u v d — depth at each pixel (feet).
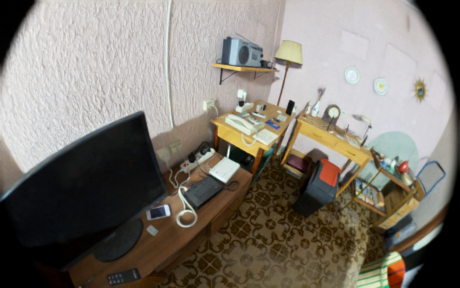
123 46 1.089
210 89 2.709
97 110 1.181
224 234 3.069
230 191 2.390
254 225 3.333
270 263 2.387
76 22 0.468
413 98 1.458
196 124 2.860
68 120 0.880
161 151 2.276
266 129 2.931
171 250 1.398
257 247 2.783
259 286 1.884
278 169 5.302
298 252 2.557
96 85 1.049
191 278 1.985
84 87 0.929
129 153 1.136
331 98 3.999
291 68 4.551
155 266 1.144
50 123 0.671
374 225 2.502
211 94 2.805
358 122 3.538
